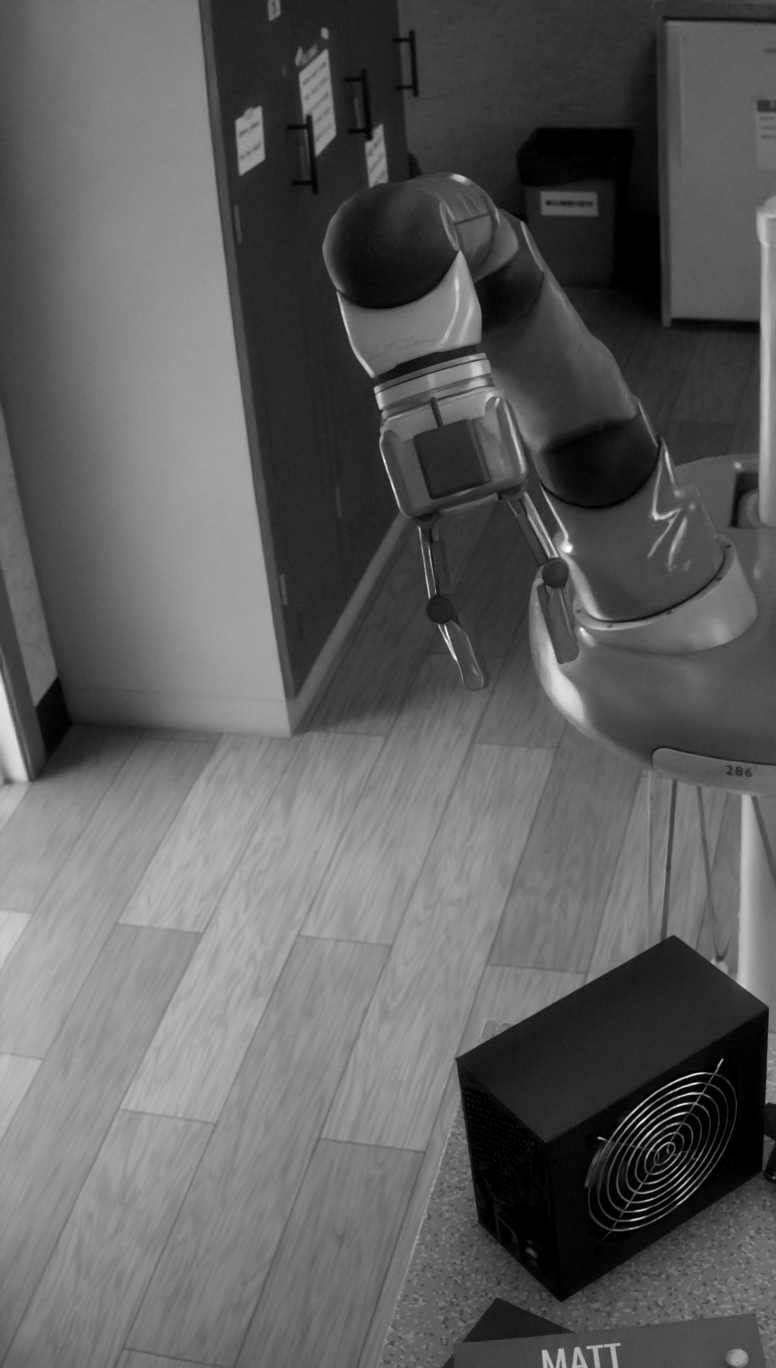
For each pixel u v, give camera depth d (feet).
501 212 3.770
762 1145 3.751
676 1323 3.277
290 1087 8.141
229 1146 7.851
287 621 9.876
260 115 8.515
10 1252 7.335
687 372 14.180
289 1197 7.617
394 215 2.978
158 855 9.491
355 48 9.799
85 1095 8.093
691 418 13.497
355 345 3.083
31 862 9.462
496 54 15.462
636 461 4.952
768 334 5.437
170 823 9.709
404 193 3.002
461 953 8.848
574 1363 3.206
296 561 9.926
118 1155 7.800
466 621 3.195
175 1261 7.324
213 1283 7.234
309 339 9.700
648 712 5.068
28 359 9.002
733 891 9.176
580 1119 3.282
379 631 11.196
